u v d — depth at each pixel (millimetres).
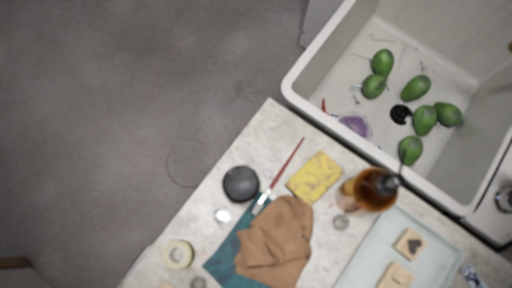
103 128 1698
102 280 1517
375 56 1093
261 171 714
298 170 688
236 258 639
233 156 722
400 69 1159
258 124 740
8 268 1364
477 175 784
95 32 1837
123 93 1745
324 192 675
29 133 1695
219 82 1757
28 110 1726
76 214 1592
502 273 655
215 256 669
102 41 1822
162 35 1828
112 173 1640
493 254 665
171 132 1690
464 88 1139
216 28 1836
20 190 1622
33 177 1638
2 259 1368
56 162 1656
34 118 1715
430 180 1008
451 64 1151
